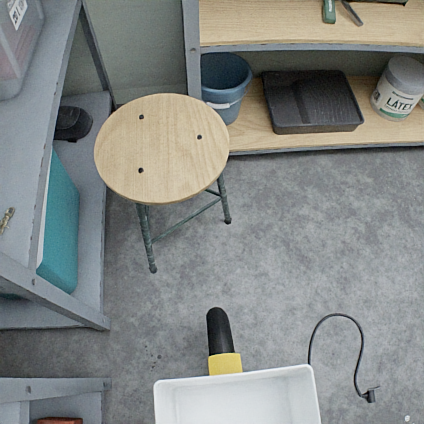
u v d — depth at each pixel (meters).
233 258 1.105
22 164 0.634
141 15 1.035
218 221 1.161
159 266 1.094
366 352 0.969
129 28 1.074
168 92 1.367
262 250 1.116
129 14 1.026
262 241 1.129
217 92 1.019
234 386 0.501
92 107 1.258
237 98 1.088
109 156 0.726
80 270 0.985
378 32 0.796
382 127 1.216
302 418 0.428
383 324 1.004
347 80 1.233
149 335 1.001
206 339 0.996
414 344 0.973
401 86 1.080
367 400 0.908
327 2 0.802
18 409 0.447
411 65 1.107
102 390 0.842
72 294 0.953
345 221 1.159
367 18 0.822
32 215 0.586
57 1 0.885
